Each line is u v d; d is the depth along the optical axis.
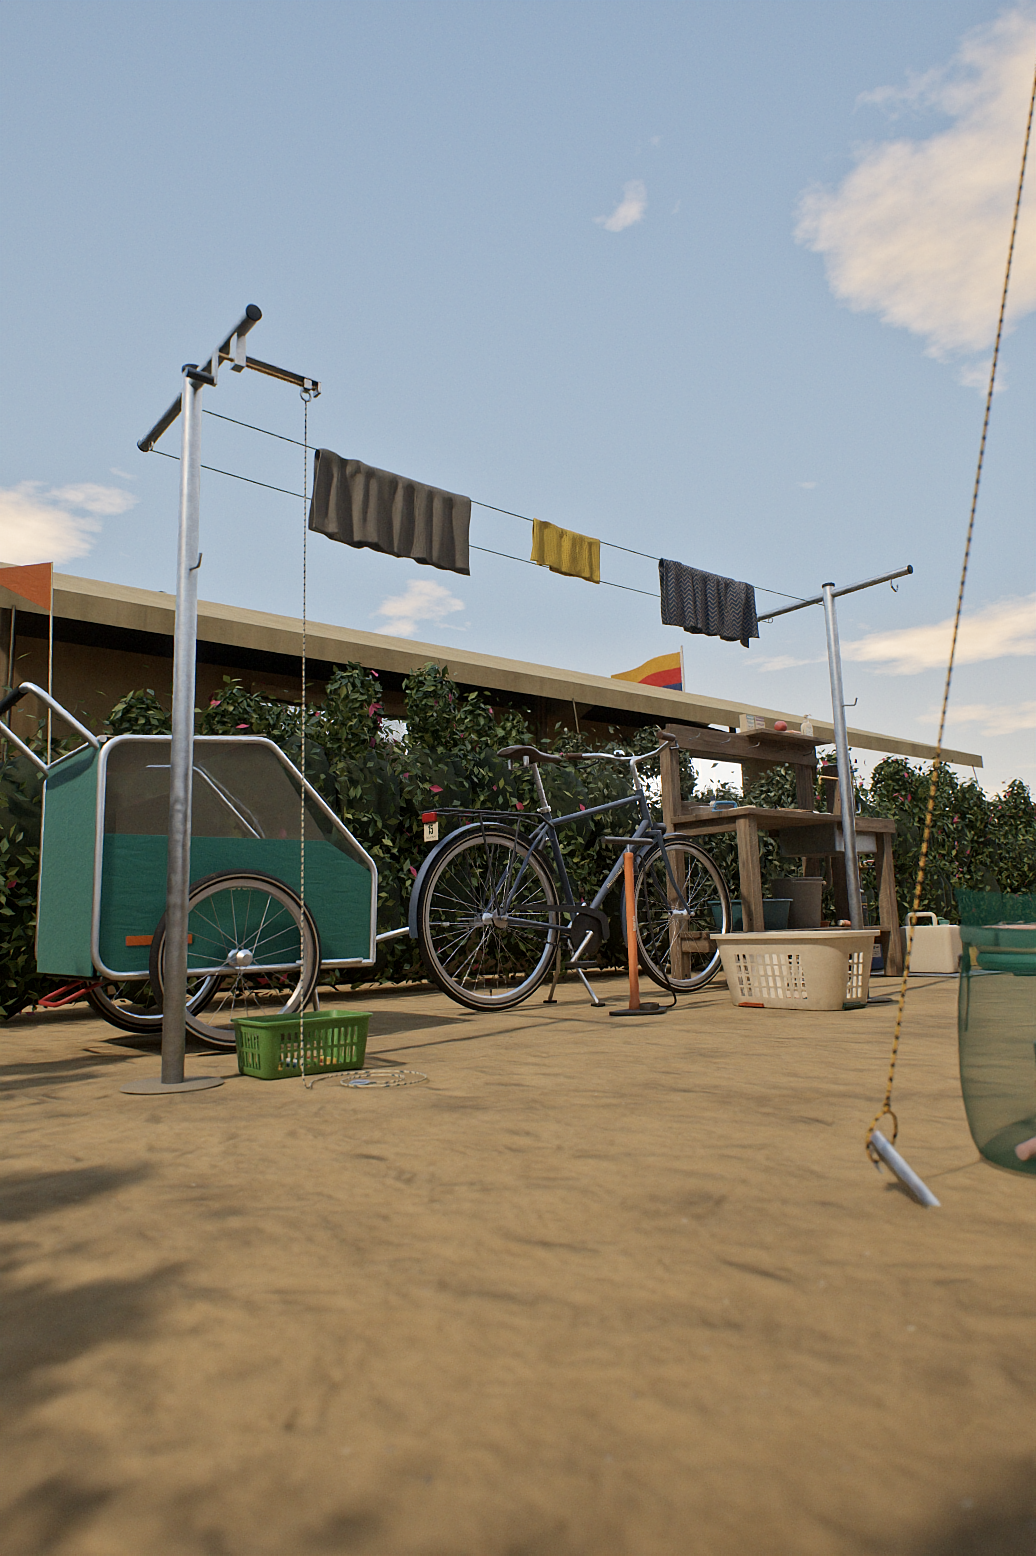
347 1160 1.399
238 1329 0.810
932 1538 0.515
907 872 7.695
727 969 3.690
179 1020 2.126
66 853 2.822
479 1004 3.626
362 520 2.643
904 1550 0.507
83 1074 2.348
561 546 3.133
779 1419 0.637
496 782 5.380
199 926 2.729
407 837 4.923
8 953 3.801
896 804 8.135
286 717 4.934
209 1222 1.113
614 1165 1.316
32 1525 0.551
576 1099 1.834
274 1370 0.734
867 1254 0.941
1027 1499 0.545
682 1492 0.564
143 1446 0.637
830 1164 1.292
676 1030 2.946
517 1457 0.604
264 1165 1.371
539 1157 1.380
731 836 6.329
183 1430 0.655
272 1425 0.657
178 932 2.153
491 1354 0.748
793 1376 0.695
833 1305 0.821
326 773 4.755
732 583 3.668
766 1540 0.521
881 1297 0.837
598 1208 1.120
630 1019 3.280
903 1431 0.619
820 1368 0.707
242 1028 2.244
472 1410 0.664
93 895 2.561
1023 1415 0.637
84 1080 2.241
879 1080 1.969
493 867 5.366
